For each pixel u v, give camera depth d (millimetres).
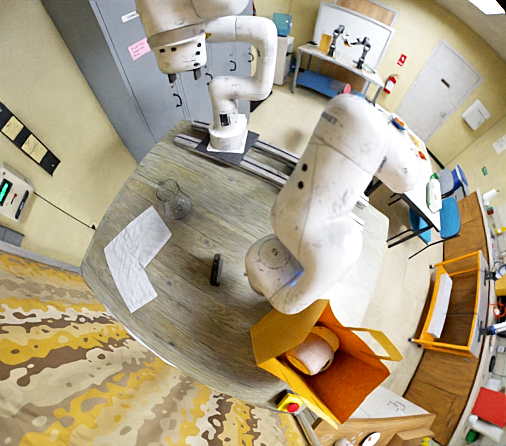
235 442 186
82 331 273
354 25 931
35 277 242
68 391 97
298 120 1938
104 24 157
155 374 346
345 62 1272
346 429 307
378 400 530
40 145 371
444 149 1599
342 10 789
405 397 738
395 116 1042
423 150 992
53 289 290
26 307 147
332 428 322
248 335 486
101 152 867
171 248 565
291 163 641
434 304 1001
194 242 571
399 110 1887
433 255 1391
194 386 384
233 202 611
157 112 736
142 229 582
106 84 449
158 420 177
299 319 279
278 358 402
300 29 1551
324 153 144
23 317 123
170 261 553
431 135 1668
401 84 1398
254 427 269
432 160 1990
